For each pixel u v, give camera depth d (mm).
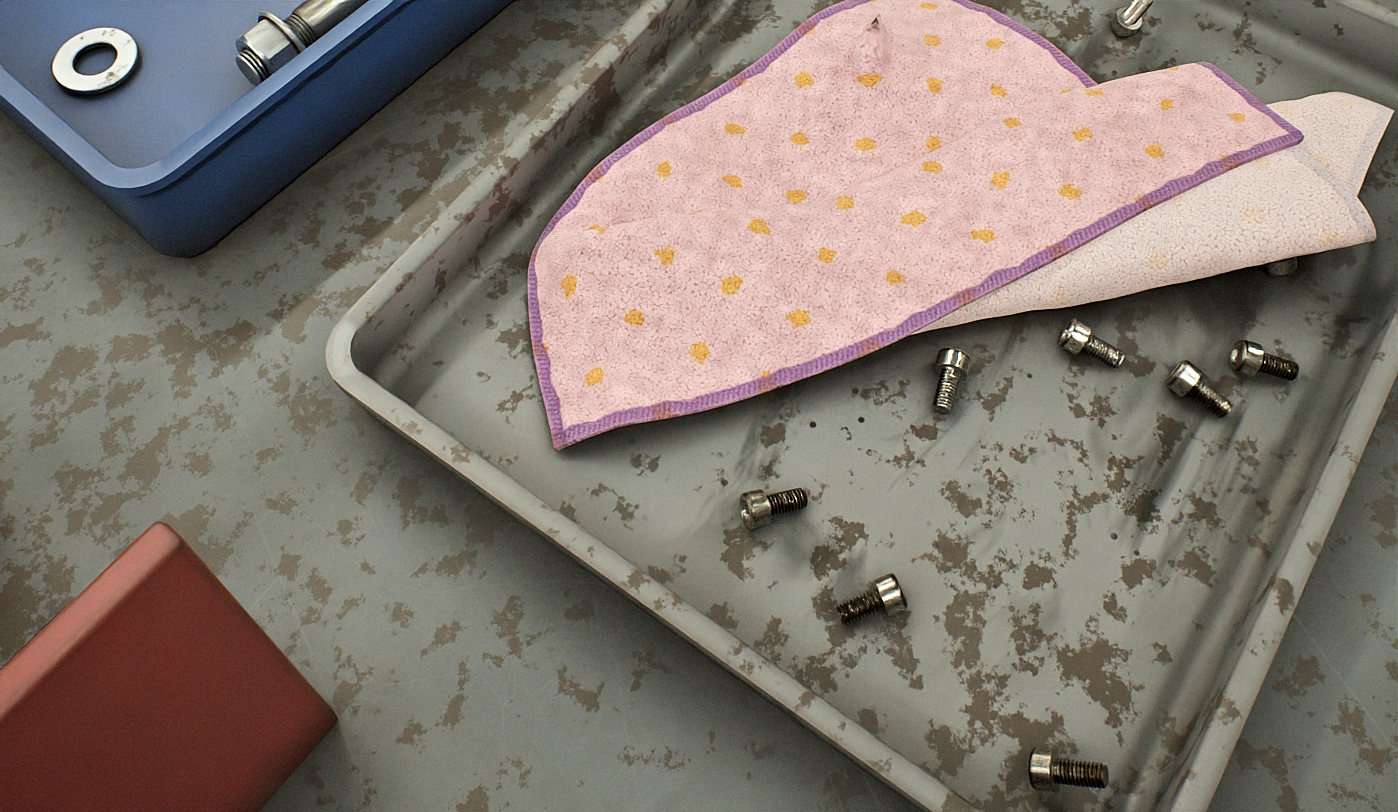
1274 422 397
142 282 435
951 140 447
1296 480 384
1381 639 363
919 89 456
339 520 387
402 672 362
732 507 385
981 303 408
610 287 409
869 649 361
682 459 393
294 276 436
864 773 345
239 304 430
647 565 375
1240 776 344
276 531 386
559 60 488
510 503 358
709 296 407
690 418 401
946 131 449
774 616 366
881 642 362
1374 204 442
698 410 393
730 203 434
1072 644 361
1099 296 412
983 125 443
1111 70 477
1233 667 331
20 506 391
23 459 400
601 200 433
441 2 466
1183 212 411
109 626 245
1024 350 412
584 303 410
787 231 419
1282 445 393
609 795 343
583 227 431
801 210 427
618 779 346
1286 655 361
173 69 484
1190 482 387
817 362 399
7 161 465
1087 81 462
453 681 360
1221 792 341
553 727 353
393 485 393
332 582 377
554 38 494
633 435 398
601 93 451
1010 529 379
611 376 397
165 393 412
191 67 485
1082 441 395
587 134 457
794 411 402
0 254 443
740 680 353
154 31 495
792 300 407
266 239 444
